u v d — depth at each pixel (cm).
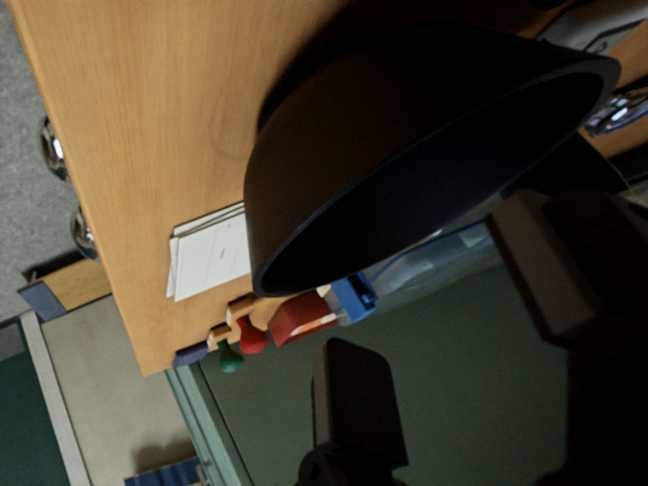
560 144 14.4
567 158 15.6
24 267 172.0
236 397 63.3
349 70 12.9
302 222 13.2
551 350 56.7
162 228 23.9
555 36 18.5
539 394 55.5
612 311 5.7
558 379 55.6
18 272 174.0
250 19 13.5
